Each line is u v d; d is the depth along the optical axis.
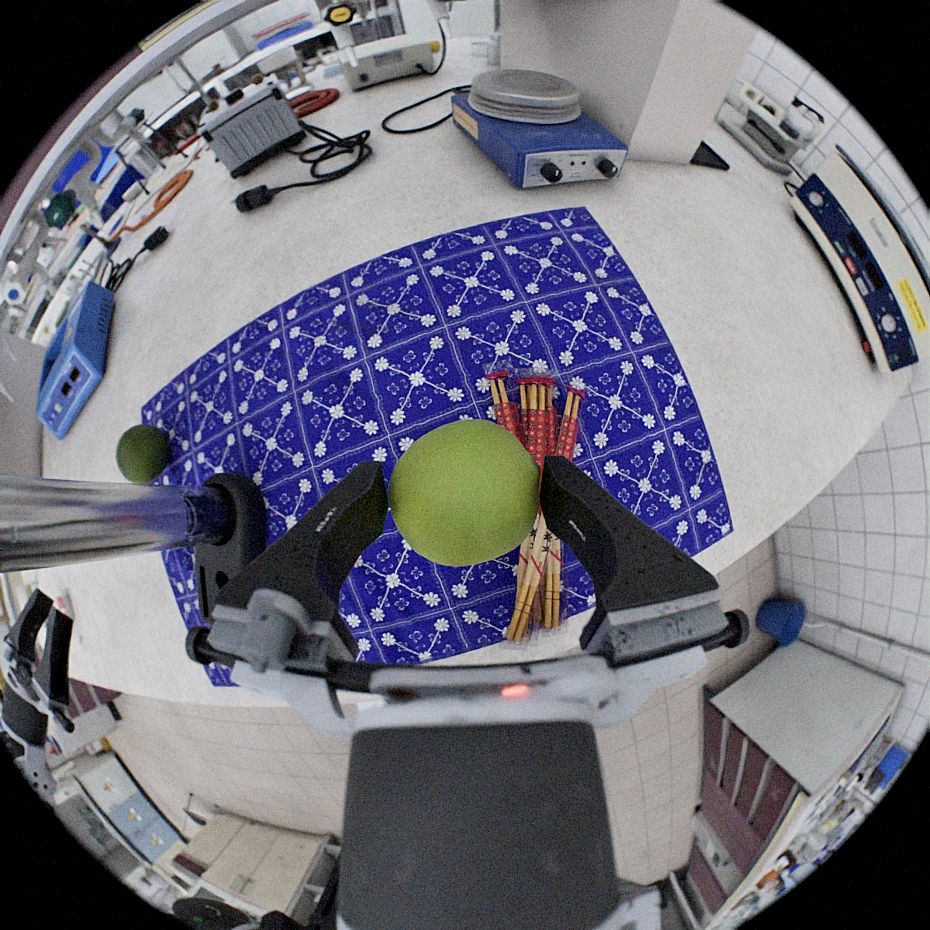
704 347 0.259
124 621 0.287
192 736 1.171
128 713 1.223
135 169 0.835
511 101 0.196
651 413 0.258
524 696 0.053
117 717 1.180
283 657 0.059
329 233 0.296
